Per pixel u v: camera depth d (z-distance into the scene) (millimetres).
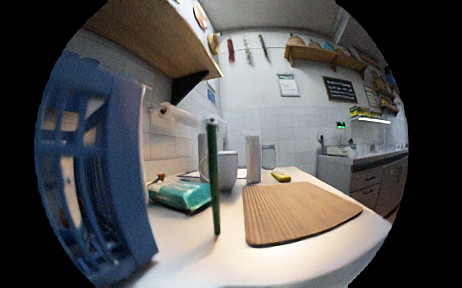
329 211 145
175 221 187
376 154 576
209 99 1300
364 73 965
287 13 1001
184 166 772
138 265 62
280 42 1451
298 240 112
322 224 120
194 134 962
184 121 648
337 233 91
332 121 1293
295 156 1448
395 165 363
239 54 1632
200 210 235
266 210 206
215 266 91
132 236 70
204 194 266
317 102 1354
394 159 378
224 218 200
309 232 115
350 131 1145
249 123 1602
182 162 754
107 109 64
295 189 294
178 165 712
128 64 367
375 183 531
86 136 242
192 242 133
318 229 113
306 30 1248
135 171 88
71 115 176
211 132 152
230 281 50
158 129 593
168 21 259
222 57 1702
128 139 83
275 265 82
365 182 574
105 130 64
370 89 959
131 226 72
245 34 1598
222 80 1700
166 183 296
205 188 281
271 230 142
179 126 774
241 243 129
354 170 616
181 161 744
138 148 93
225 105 1687
